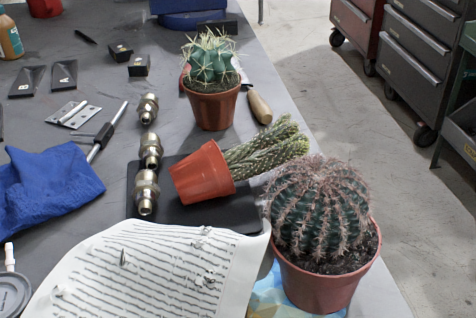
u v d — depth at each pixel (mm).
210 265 429
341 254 459
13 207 623
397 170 2136
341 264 458
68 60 1035
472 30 1717
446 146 2274
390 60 2413
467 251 1748
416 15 2115
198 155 631
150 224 528
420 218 1890
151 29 1187
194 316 439
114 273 465
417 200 1975
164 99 905
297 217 437
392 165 2166
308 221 430
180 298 438
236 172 641
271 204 460
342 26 2976
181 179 618
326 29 3462
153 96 850
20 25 1230
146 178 653
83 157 717
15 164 686
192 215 641
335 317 513
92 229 632
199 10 1179
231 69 762
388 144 2298
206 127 806
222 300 432
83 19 1254
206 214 642
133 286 458
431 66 2053
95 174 707
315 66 2987
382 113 2524
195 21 1155
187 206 656
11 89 935
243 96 907
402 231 1836
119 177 719
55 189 682
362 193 458
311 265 459
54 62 1029
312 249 449
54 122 839
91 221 644
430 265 1700
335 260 465
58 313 441
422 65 2117
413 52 2183
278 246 480
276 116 846
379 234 489
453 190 2019
